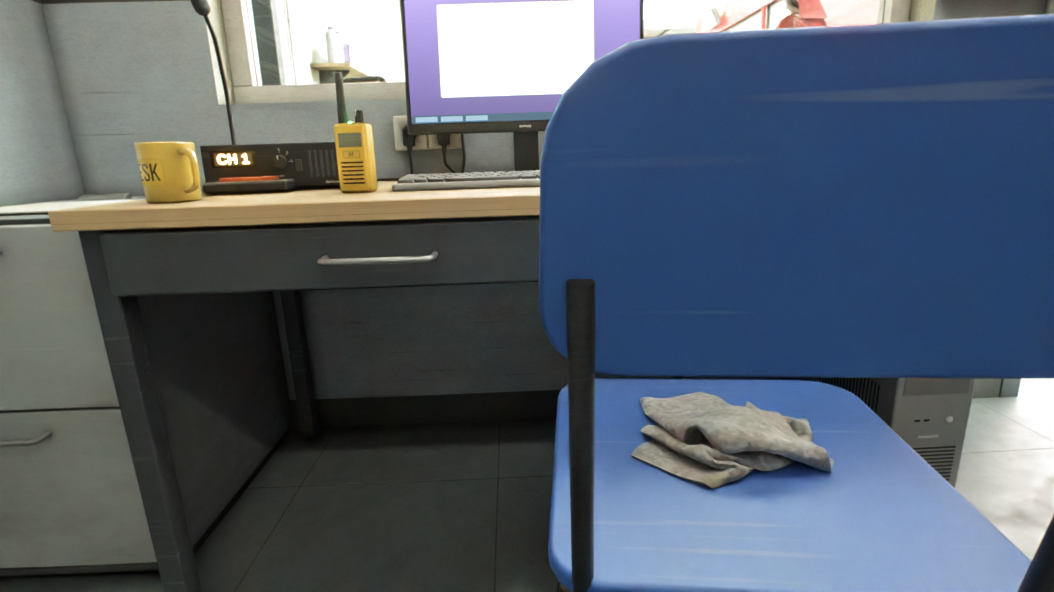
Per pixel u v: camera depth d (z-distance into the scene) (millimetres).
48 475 962
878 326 331
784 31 275
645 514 512
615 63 287
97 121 1407
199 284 790
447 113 1224
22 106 1272
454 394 1628
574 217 322
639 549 467
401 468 1421
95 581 1052
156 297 1019
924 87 277
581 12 1187
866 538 470
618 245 326
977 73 273
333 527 1195
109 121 1408
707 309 337
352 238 783
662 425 647
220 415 1224
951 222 302
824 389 763
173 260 780
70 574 1069
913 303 323
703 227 317
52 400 928
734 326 340
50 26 1350
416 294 1550
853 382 1254
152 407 871
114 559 1008
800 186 303
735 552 459
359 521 1214
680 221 317
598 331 350
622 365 359
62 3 1339
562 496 544
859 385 1233
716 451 573
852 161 295
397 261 755
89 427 942
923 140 287
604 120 299
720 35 278
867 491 534
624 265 331
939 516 494
